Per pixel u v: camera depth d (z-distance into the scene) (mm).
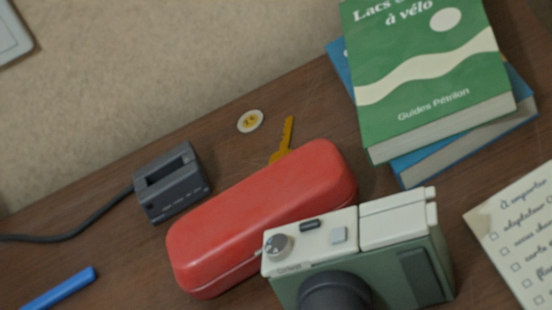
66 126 1015
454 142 817
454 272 756
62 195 1016
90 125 1019
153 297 868
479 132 818
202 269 815
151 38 979
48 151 1027
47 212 1008
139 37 976
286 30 1000
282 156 916
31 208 1023
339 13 1000
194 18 975
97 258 932
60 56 972
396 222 710
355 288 718
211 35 988
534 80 852
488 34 846
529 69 863
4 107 991
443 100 816
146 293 875
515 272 724
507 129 825
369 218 723
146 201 910
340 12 951
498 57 823
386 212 720
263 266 734
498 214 765
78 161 1040
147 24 970
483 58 829
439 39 867
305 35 1006
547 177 769
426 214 705
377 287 733
